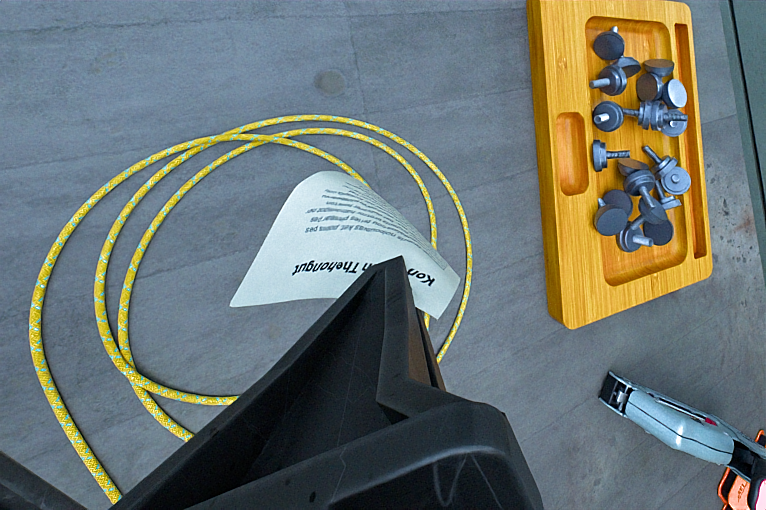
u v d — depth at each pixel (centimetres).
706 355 47.7
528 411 36.1
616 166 41.5
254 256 27.0
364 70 31.1
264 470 7.3
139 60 24.8
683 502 44.5
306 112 29.0
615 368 41.1
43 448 22.0
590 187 37.9
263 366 26.9
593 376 39.7
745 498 47.3
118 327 23.4
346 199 15.8
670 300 45.4
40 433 21.9
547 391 37.1
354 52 30.9
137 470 23.7
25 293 22.0
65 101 23.2
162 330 24.6
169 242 25.0
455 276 15.0
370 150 31.0
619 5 41.1
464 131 34.8
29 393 21.8
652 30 45.1
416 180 32.2
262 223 27.4
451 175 34.0
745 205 53.2
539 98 37.3
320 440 7.5
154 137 24.9
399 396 6.2
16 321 21.8
